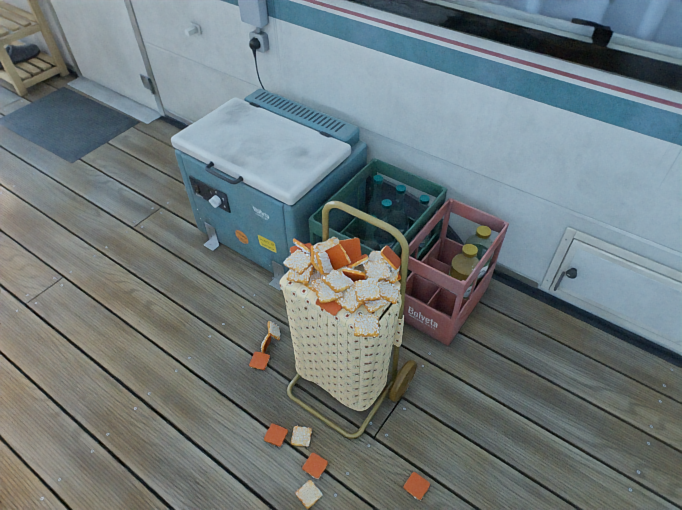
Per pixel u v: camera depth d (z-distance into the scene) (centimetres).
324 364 125.9
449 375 152.2
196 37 197.1
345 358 117.4
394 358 137.8
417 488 129.7
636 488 130.5
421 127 159.0
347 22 151.4
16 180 216.1
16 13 259.3
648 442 138.2
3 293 175.5
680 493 129.6
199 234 193.3
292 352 158.3
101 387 151.2
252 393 149.1
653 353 156.6
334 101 174.3
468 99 143.2
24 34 249.9
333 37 158.0
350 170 164.6
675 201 126.7
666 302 144.0
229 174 153.8
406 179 165.8
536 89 129.9
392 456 136.4
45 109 251.5
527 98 132.9
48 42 260.2
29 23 251.5
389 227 106.0
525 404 145.8
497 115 140.9
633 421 142.3
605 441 138.5
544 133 136.0
